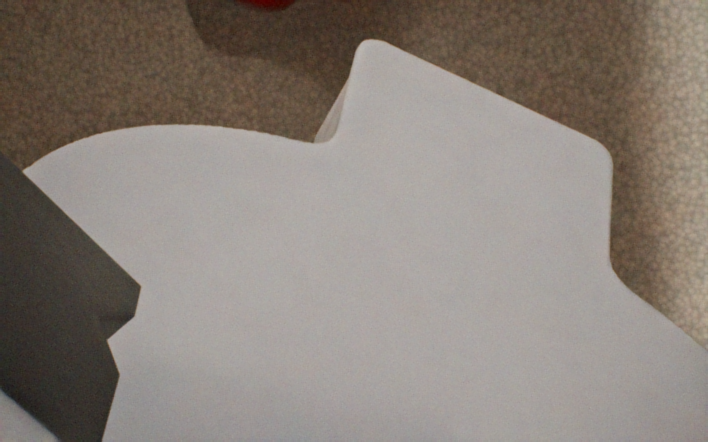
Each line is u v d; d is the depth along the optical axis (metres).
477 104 0.109
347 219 0.096
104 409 0.057
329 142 0.100
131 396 0.080
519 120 0.110
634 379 0.097
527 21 0.360
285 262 0.091
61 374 0.056
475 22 0.364
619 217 0.367
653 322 0.101
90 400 0.057
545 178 0.106
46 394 0.054
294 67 0.383
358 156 0.100
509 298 0.097
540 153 0.108
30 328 0.056
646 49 0.353
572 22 0.356
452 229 0.099
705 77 0.350
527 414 0.091
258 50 0.384
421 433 0.087
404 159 0.101
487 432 0.089
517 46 0.362
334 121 0.107
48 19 0.401
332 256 0.093
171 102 0.397
